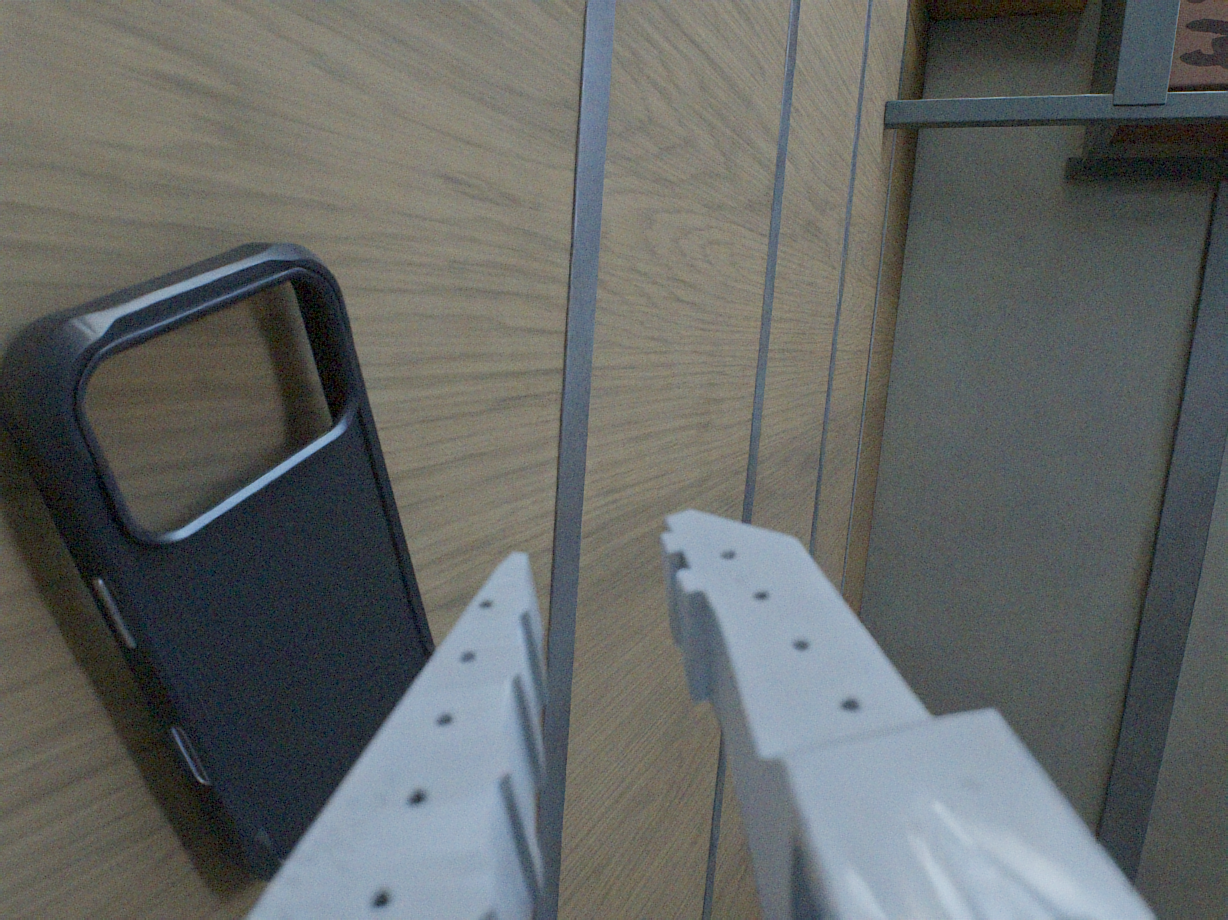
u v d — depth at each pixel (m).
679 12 0.398
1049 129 1.317
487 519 0.300
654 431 0.442
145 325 0.151
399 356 0.243
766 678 0.080
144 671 0.169
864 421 1.226
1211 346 1.241
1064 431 1.362
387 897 0.065
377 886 0.064
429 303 0.253
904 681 1.528
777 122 0.583
